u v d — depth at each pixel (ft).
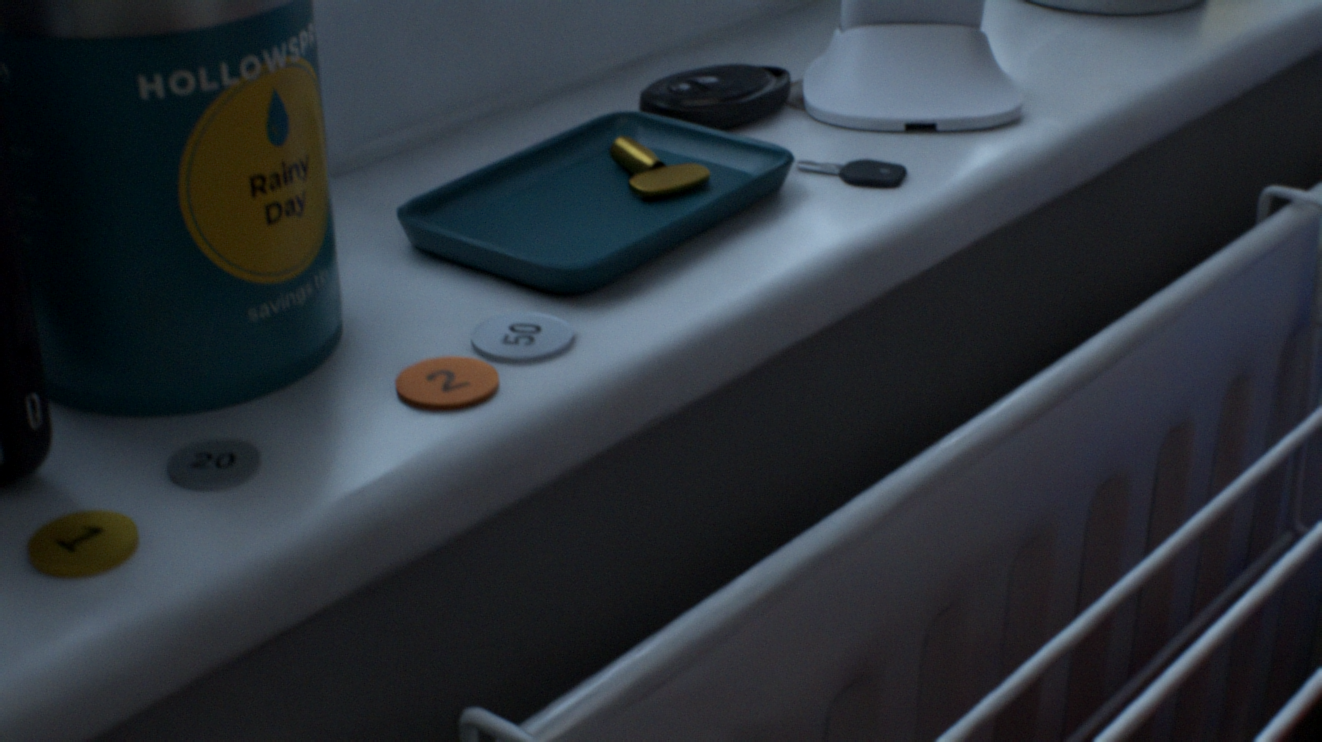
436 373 1.545
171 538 1.333
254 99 1.420
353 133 1.990
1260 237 2.216
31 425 1.354
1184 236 2.696
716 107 2.049
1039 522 1.924
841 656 1.680
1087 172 2.099
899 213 1.864
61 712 1.204
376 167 1.985
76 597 1.268
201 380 1.485
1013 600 2.007
